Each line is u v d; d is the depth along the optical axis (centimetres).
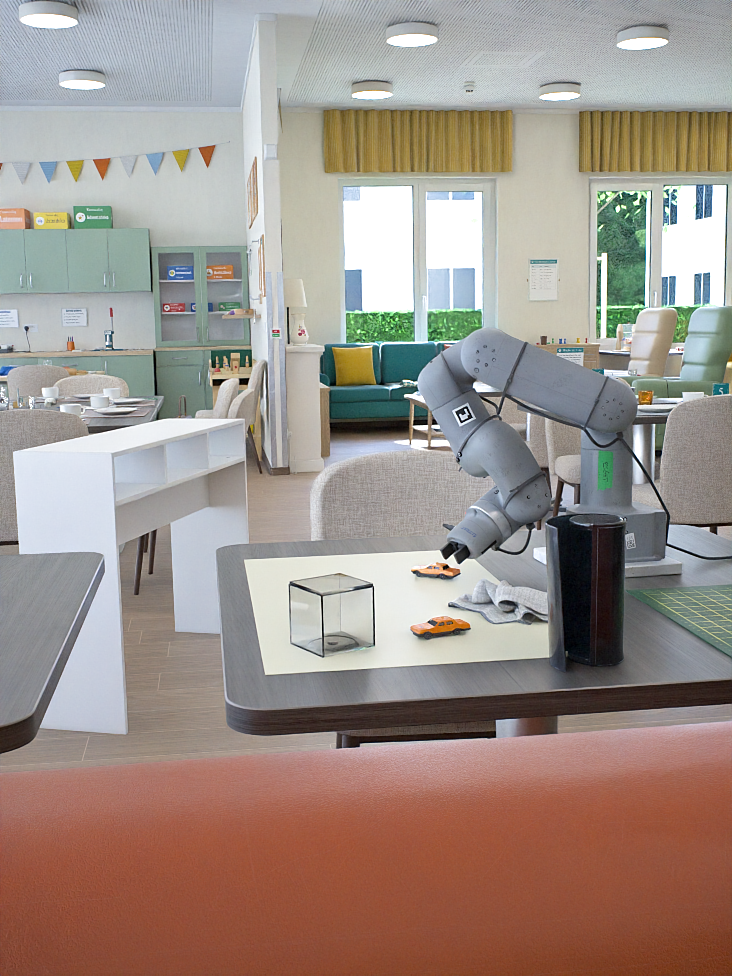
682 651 136.0
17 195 1144.7
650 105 1196.9
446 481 254.1
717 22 859.0
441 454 255.2
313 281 1196.8
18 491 319.8
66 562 193.6
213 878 33.0
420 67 994.0
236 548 202.8
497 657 134.8
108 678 321.3
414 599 163.3
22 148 1139.2
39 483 317.8
